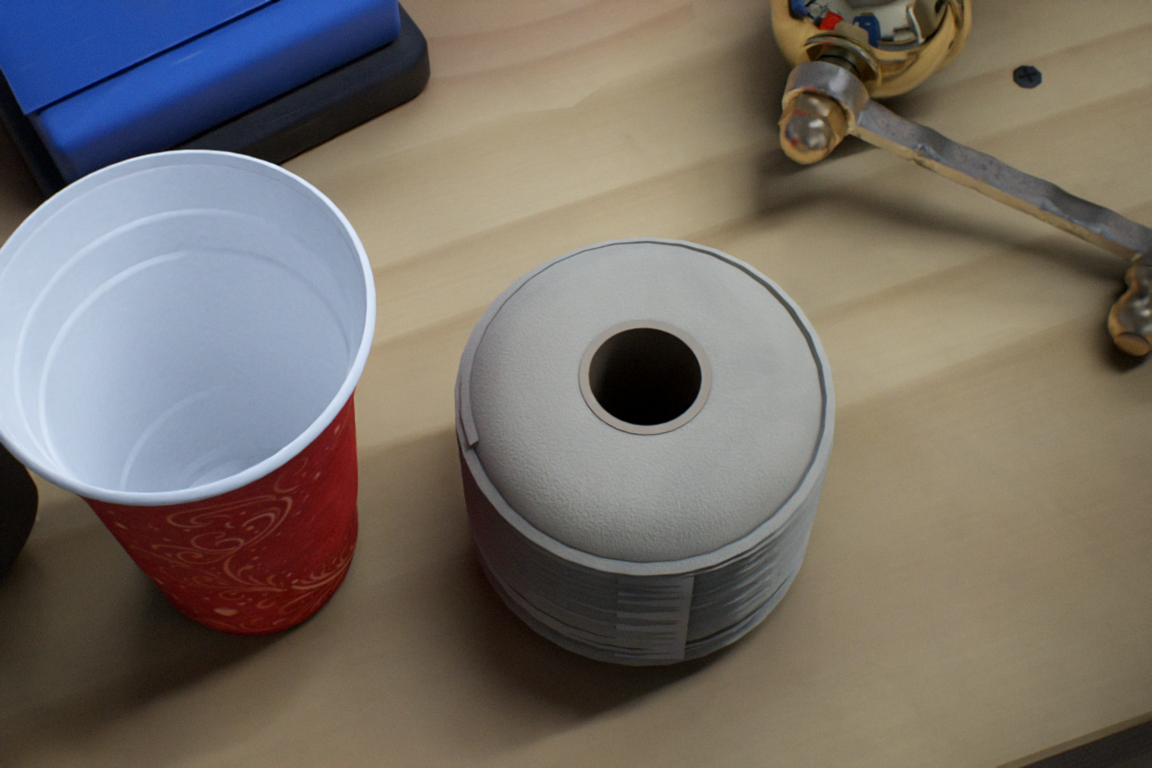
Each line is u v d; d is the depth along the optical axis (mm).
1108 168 485
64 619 430
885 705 407
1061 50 508
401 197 493
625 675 414
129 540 371
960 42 475
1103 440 440
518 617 424
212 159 367
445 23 527
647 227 483
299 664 420
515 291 398
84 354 387
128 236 377
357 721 412
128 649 425
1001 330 459
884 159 491
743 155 494
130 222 376
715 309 386
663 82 510
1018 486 435
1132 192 480
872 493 436
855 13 459
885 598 421
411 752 407
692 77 510
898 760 400
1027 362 453
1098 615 416
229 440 444
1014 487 435
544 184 493
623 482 364
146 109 469
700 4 525
